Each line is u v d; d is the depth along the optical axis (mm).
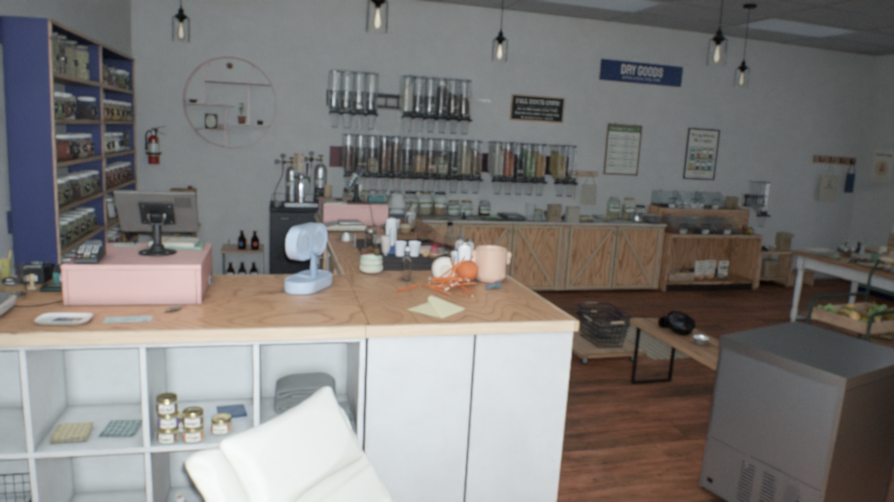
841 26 6500
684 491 3072
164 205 2470
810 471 2605
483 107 6951
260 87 6336
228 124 6165
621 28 7186
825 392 2542
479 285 2901
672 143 7620
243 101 6320
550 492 2539
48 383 2161
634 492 3047
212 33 6131
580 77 7170
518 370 2400
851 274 5270
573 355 4990
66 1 4058
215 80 6218
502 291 2810
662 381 4513
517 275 6838
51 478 2175
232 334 2091
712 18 6615
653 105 7464
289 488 1471
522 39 6921
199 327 2092
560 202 7389
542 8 6681
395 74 6648
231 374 2512
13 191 3184
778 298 7286
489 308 2520
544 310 2533
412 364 2287
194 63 6140
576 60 7121
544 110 7125
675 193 7756
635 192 7613
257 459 1442
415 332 2252
